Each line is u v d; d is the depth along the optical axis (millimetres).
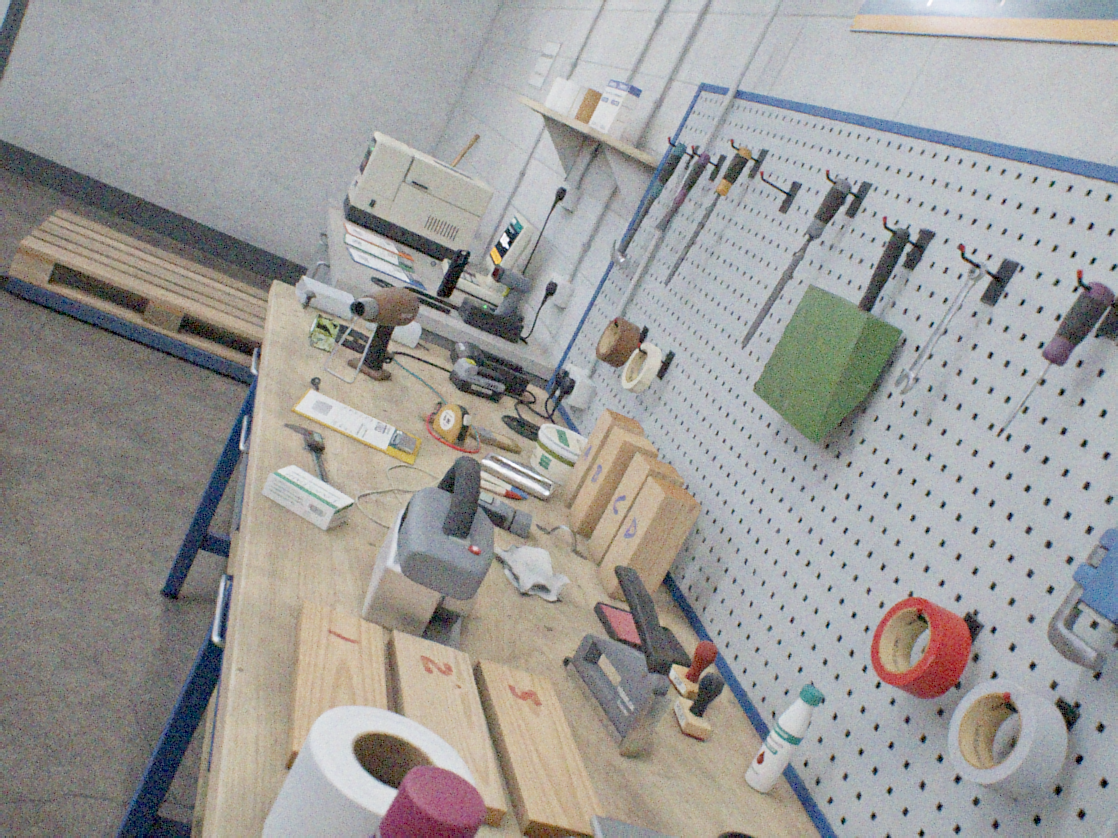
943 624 1301
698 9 3257
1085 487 1303
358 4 6359
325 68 6441
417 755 1012
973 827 1235
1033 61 1716
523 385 2879
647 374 2376
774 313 2085
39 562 2904
